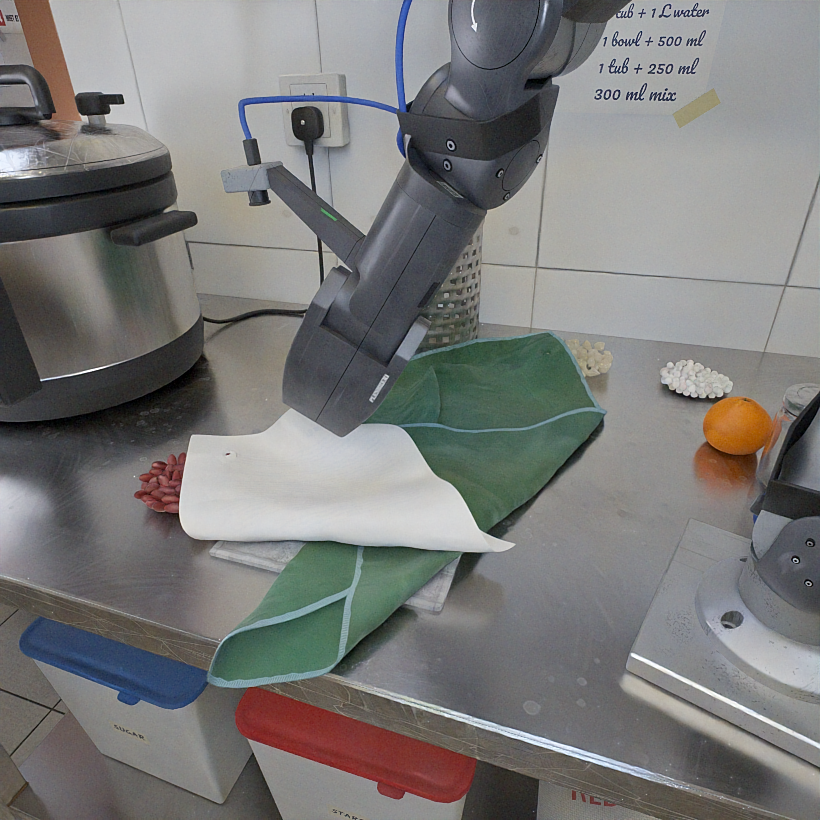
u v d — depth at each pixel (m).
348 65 0.750
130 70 0.850
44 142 0.530
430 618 0.402
